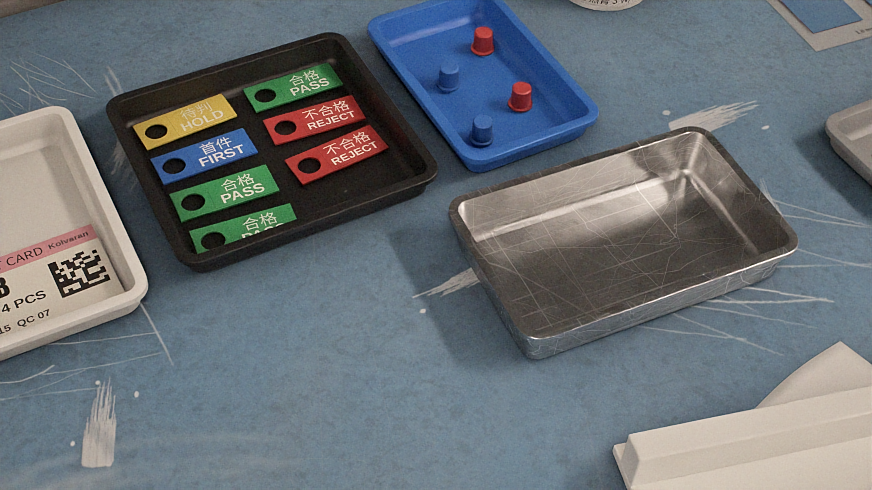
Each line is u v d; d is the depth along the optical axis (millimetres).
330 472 514
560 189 612
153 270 589
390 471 516
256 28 720
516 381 549
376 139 649
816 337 571
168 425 528
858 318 580
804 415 505
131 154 616
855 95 693
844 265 603
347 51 677
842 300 587
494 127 663
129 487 507
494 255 600
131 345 557
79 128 656
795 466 515
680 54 714
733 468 514
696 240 611
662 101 685
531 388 547
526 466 519
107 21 721
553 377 551
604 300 582
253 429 528
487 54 701
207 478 511
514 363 556
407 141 632
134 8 730
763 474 512
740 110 681
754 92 692
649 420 537
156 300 576
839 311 583
